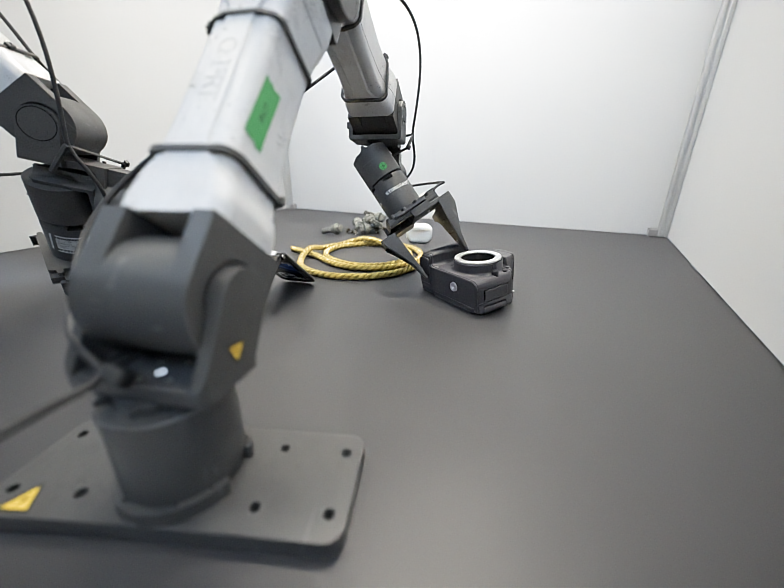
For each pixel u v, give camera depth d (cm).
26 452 23.7
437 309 45.2
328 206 131.9
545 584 16.2
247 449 21.4
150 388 16.4
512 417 26.4
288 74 23.7
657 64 77.5
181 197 17.7
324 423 25.9
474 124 98.7
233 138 19.1
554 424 25.7
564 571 16.7
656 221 86.1
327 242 82.1
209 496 18.4
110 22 83.2
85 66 80.5
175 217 18.3
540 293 50.4
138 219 18.4
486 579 16.4
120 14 84.6
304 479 20.2
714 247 54.4
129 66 87.5
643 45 77.7
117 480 18.1
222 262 17.5
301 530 17.5
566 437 24.5
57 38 76.0
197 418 17.3
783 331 33.9
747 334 38.7
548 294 50.0
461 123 100.2
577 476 21.5
